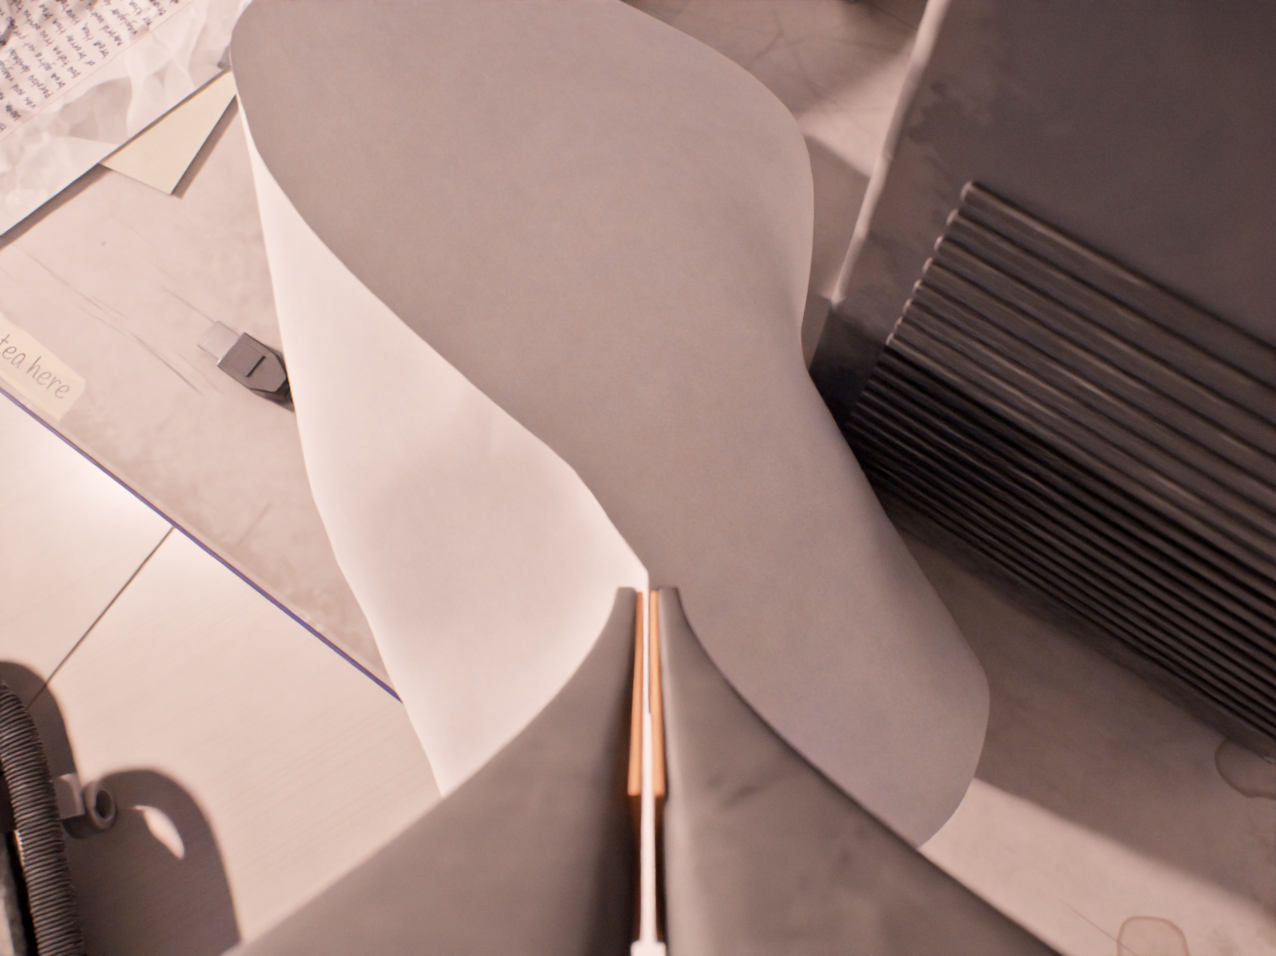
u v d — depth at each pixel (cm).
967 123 13.7
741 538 22.1
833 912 7.7
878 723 23.0
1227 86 10.7
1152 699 30.4
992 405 20.1
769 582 22.3
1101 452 18.9
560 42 27.8
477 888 8.0
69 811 98.0
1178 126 11.6
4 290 36.4
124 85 38.2
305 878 102.8
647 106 26.7
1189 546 20.0
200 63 38.2
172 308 35.8
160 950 101.9
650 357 22.6
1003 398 19.9
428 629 20.9
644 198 24.4
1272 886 28.8
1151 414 17.1
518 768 10.0
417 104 25.0
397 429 18.5
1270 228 12.0
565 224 23.9
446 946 7.3
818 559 22.5
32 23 39.2
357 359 18.3
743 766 10.0
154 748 107.2
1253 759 29.7
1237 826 29.3
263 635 109.7
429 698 21.9
